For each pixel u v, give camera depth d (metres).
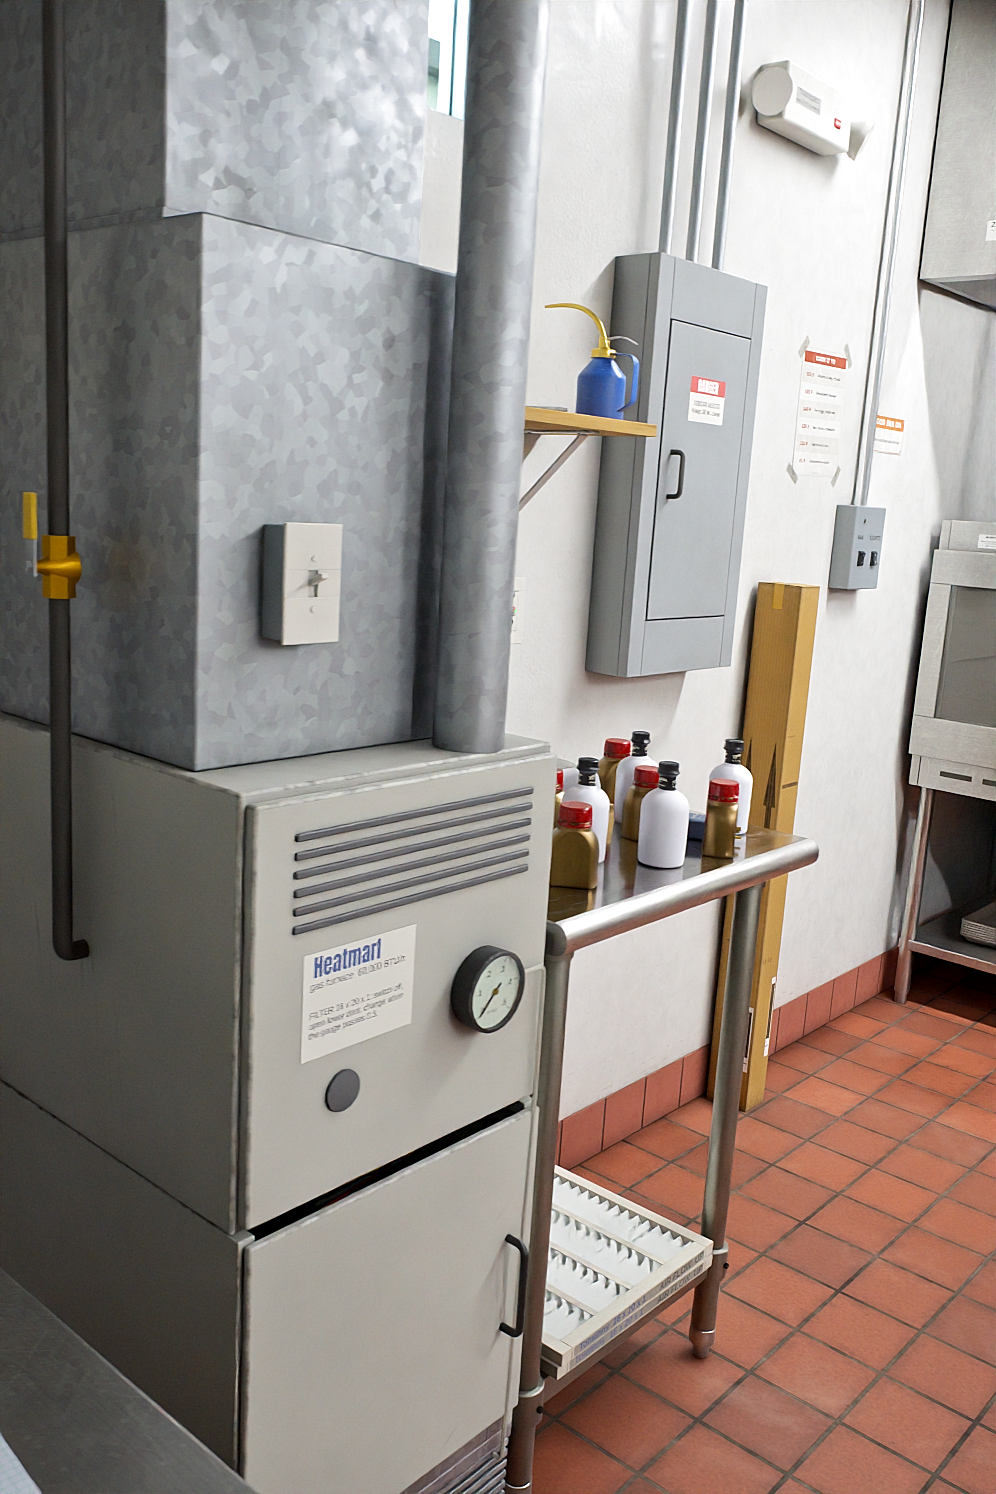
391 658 1.372
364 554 1.316
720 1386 2.071
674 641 2.471
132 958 1.286
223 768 1.232
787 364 2.790
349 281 1.238
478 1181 1.471
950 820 4.012
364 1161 1.328
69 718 1.276
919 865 3.662
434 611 1.409
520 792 1.407
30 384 1.318
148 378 1.182
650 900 1.645
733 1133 2.050
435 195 1.939
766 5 2.492
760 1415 2.011
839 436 3.022
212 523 1.169
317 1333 1.309
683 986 2.938
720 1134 2.047
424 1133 1.394
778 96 2.451
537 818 1.445
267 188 1.278
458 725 1.372
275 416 1.201
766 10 2.495
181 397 1.152
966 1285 2.387
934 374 3.350
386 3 1.347
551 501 2.273
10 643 1.407
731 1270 2.388
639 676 2.579
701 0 2.338
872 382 3.100
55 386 1.203
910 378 3.250
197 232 1.110
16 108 1.344
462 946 1.386
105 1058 1.344
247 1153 1.204
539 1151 1.659
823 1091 3.152
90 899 1.327
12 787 1.410
